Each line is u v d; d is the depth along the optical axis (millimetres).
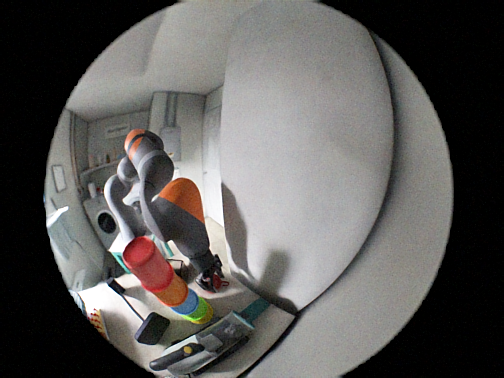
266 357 96
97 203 731
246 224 307
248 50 142
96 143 758
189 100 1419
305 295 225
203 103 1627
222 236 1914
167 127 1301
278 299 311
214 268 339
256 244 302
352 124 101
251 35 110
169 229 211
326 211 166
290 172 194
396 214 61
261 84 169
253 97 192
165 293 117
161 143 414
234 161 277
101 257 640
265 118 193
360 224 125
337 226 155
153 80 649
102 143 881
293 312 276
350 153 118
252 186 260
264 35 97
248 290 353
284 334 181
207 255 294
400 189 60
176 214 220
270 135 199
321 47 61
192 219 249
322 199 167
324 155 148
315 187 171
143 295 211
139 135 272
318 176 163
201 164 2052
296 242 218
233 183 299
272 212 242
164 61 425
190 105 1476
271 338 162
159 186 293
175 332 135
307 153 165
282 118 173
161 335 100
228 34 303
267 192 238
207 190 2201
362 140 99
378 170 92
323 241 177
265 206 250
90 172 777
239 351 119
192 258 275
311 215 186
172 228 215
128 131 1285
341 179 138
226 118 258
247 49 141
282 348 101
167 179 322
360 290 69
